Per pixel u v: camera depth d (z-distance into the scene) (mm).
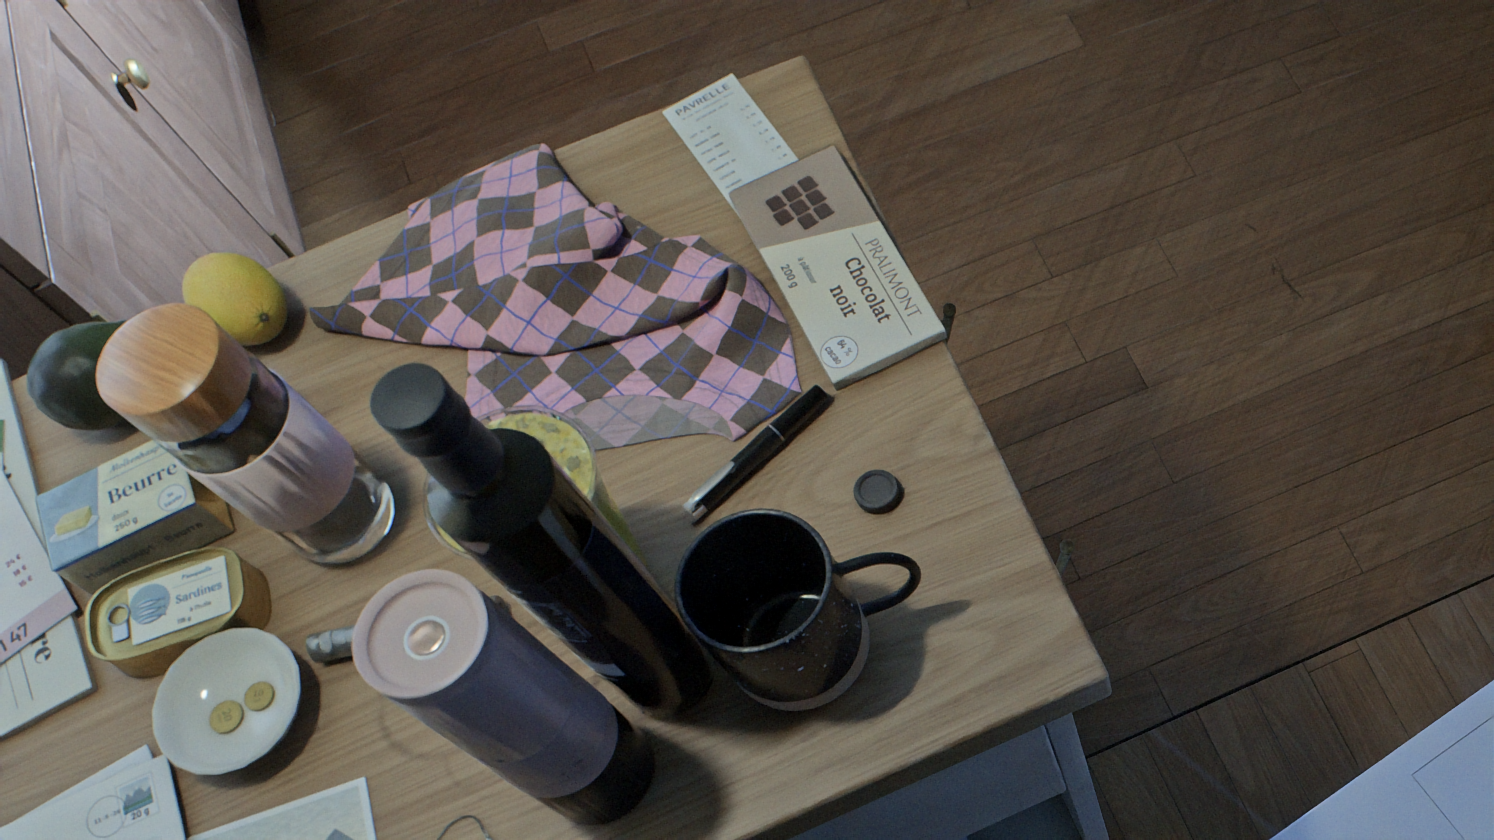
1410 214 1957
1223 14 2064
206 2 1793
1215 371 1877
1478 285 1922
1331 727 1729
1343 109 2012
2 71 1161
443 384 546
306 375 887
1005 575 847
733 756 811
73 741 811
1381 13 2067
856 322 887
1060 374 1874
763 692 784
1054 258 1929
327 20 2063
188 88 1610
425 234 914
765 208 913
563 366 883
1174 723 1729
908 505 860
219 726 807
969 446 872
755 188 918
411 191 1963
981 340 1889
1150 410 1858
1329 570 1791
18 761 807
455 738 660
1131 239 1940
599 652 720
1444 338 1896
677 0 2070
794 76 960
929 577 846
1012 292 1912
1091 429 1849
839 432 875
